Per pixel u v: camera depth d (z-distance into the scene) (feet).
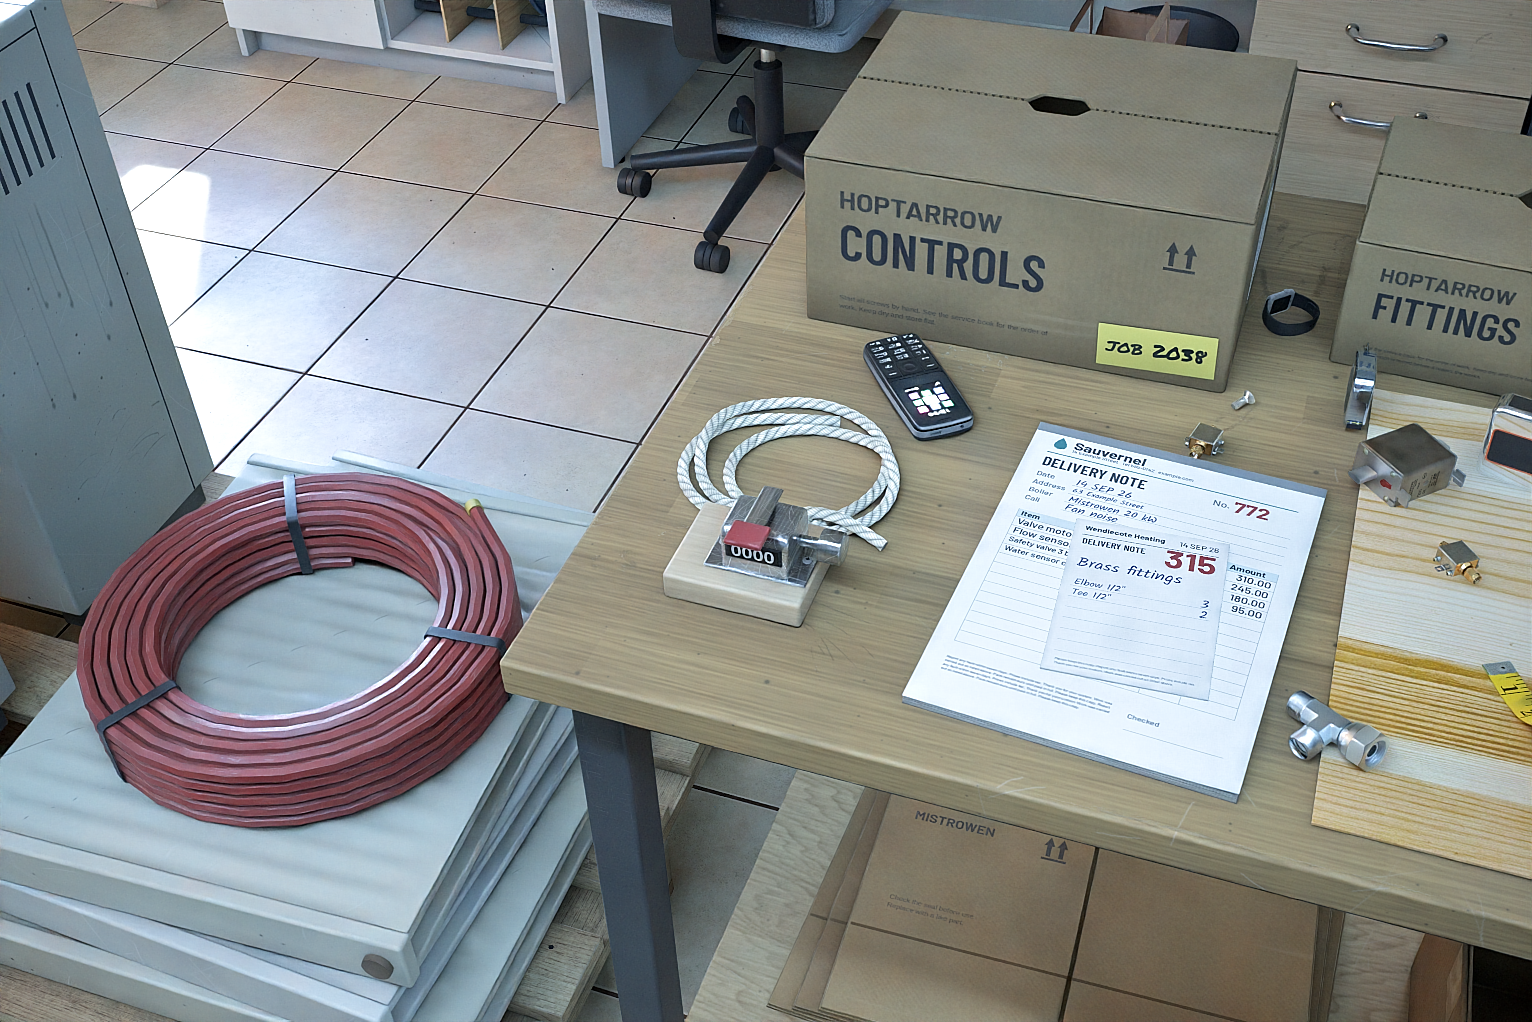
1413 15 8.110
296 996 5.011
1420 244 3.955
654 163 9.994
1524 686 3.367
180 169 10.617
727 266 9.523
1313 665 3.447
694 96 11.158
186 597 5.746
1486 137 4.329
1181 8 9.880
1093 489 3.854
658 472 3.984
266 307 9.388
